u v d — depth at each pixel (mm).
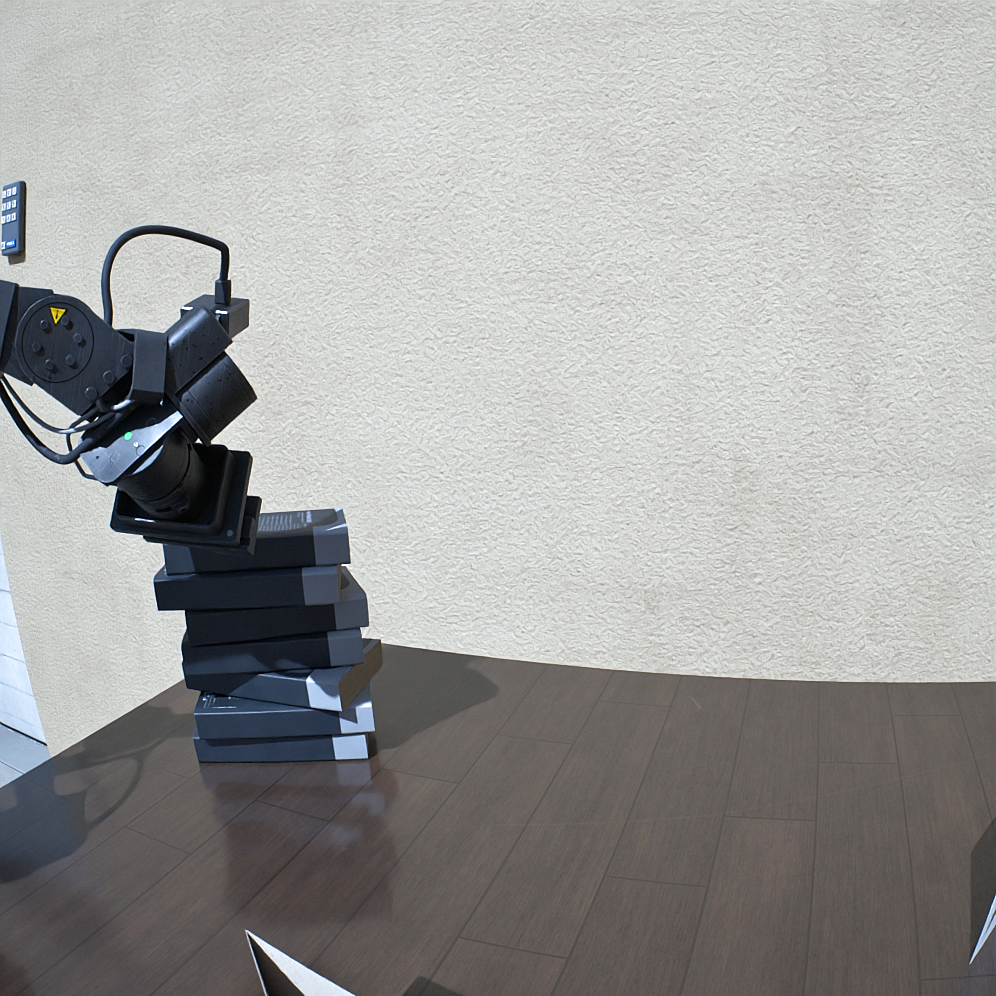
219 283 583
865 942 433
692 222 1047
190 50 1237
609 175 1069
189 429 498
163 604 659
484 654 1227
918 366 986
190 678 709
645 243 1069
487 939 475
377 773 695
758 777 666
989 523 982
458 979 434
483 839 596
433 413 1193
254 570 684
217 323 496
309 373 1246
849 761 672
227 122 1232
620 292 1089
